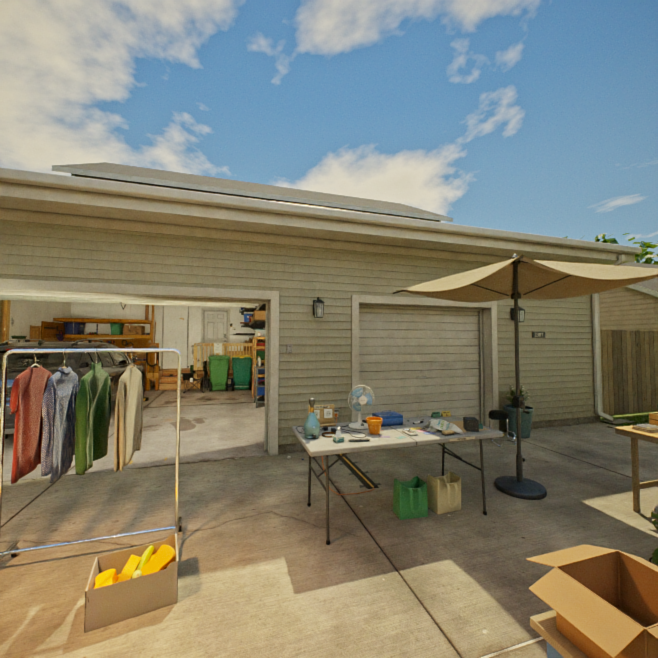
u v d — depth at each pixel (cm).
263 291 451.4
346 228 444.5
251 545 252.0
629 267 305.2
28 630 177.9
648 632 103.1
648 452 464.2
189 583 212.5
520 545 252.8
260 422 627.0
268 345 471.3
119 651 166.1
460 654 165.3
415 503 293.0
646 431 299.0
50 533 266.9
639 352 709.4
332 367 479.2
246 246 450.9
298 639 173.0
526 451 467.0
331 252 486.8
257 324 963.9
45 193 346.0
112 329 1042.6
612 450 472.2
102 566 205.8
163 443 498.8
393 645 169.7
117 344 1097.2
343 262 491.7
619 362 690.6
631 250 592.6
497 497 330.0
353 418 482.7
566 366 613.6
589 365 631.1
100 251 399.7
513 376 575.7
